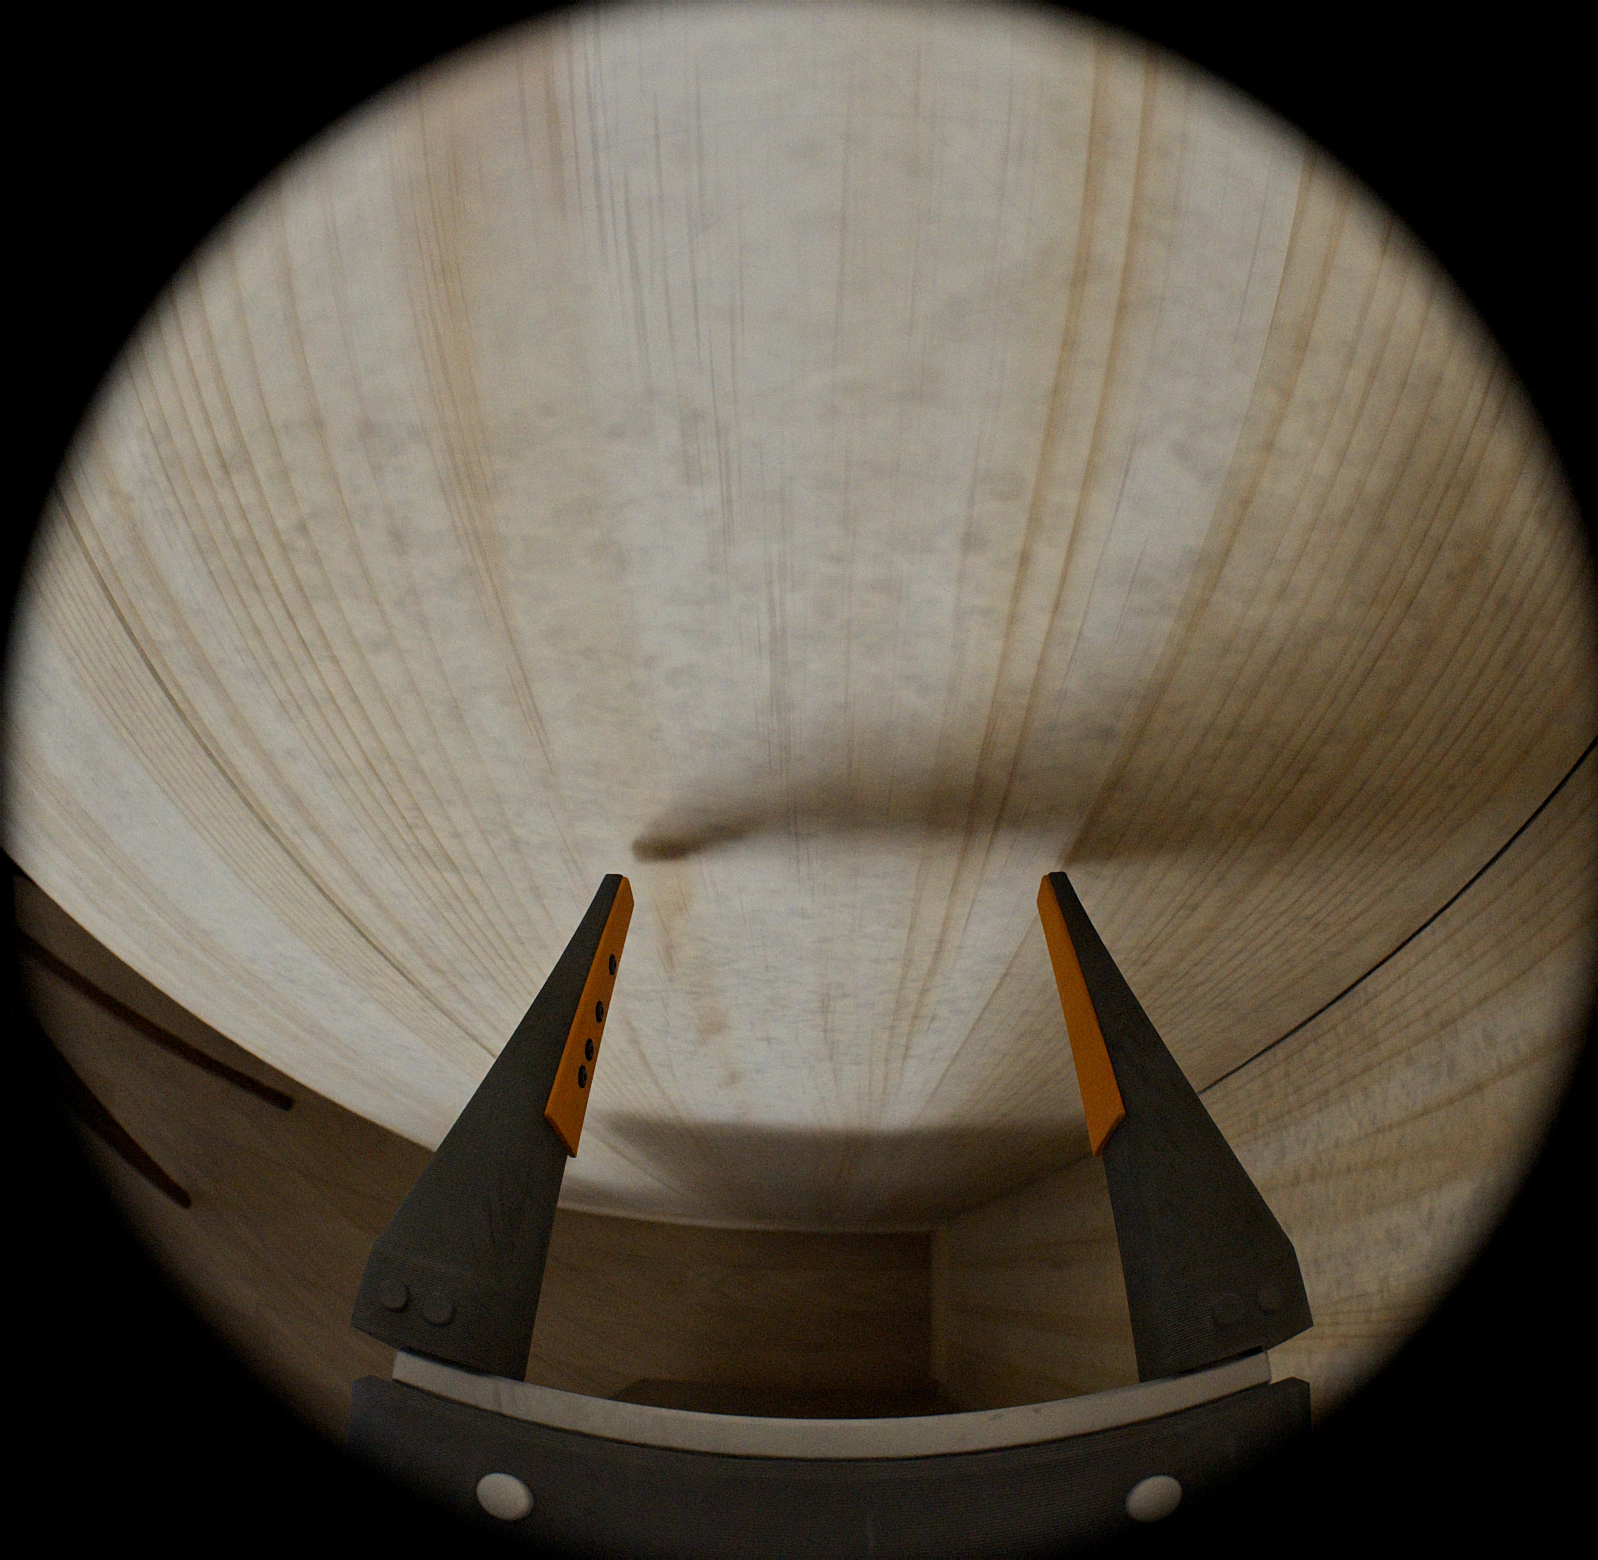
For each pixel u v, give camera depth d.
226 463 0.069
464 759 0.120
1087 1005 0.103
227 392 0.060
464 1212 0.072
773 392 0.070
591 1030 0.107
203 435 0.064
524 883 0.153
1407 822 0.127
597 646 0.099
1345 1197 0.182
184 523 0.075
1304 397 0.062
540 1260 0.077
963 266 0.057
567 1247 0.925
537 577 0.089
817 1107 0.303
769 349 0.066
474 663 0.102
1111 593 0.089
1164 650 0.096
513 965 0.191
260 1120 0.979
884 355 0.066
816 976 0.185
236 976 0.245
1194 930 0.165
